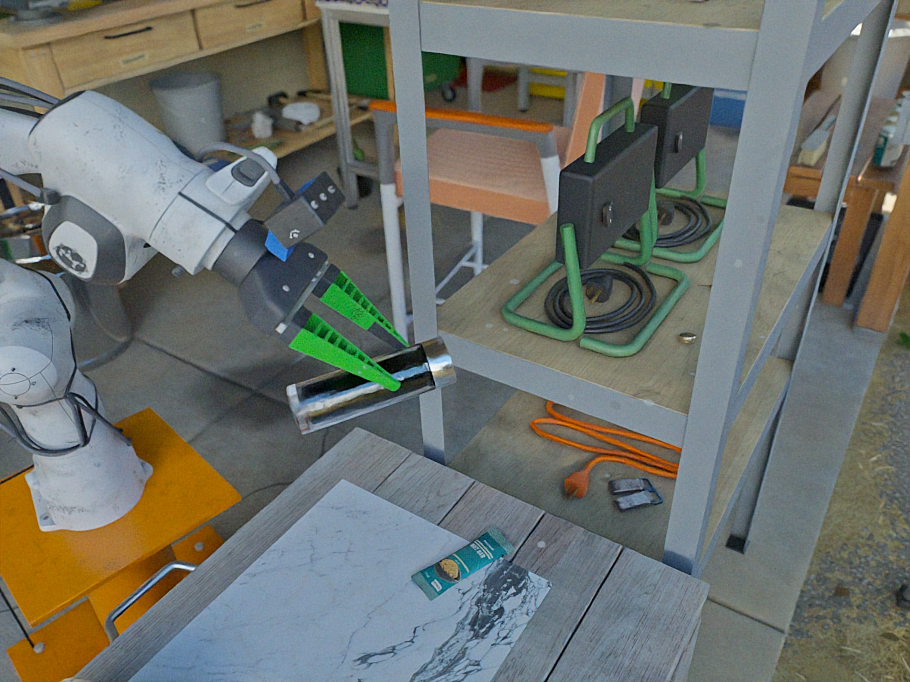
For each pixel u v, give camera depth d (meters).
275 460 1.938
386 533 0.950
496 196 1.844
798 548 1.647
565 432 1.246
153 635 0.841
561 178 0.843
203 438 2.019
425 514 0.975
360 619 0.847
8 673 1.465
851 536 1.676
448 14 0.739
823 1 0.579
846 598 1.543
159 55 2.582
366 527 0.959
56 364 0.995
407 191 0.881
